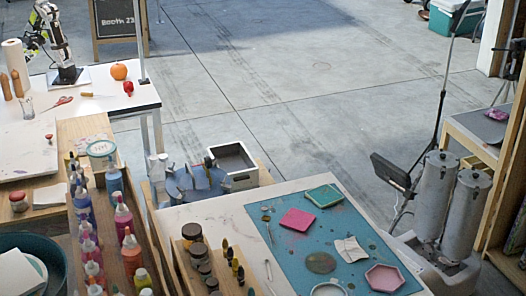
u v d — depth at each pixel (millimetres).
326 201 2008
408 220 3271
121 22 5240
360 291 1649
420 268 2432
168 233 1888
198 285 1489
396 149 3938
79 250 1571
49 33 2910
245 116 4367
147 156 3495
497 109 3118
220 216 1964
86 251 1371
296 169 3742
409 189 2910
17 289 1561
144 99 2828
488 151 2780
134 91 2907
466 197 2388
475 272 2635
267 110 4446
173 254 1656
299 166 3772
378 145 3986
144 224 1547
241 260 1676
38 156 2132
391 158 3840
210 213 1979
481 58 5030
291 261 1765
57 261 1747
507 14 4662
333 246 1821
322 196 2033
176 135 4135
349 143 4013
